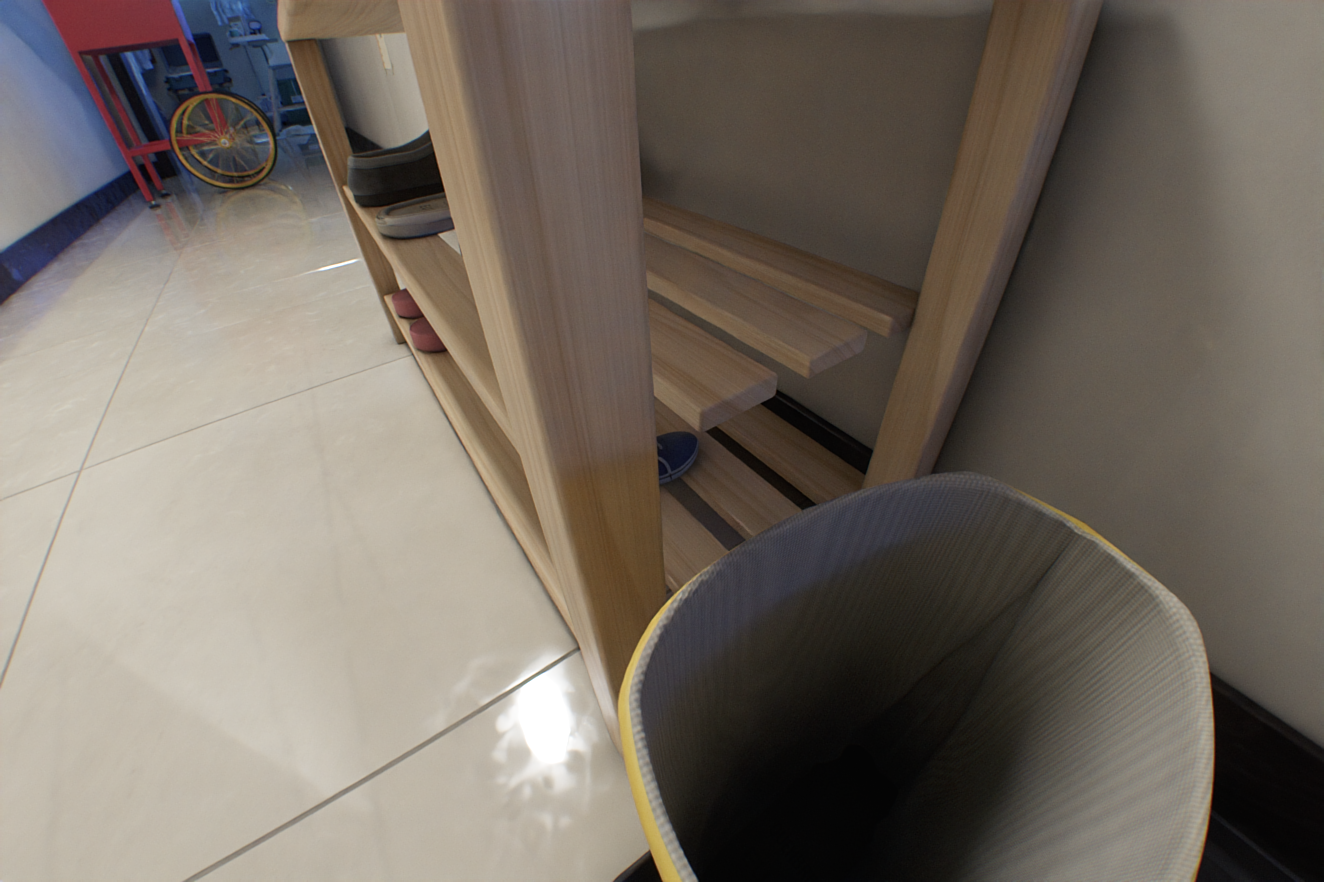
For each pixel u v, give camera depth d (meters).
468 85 0.077
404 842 0.284
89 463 0.578
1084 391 0.271
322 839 0.283
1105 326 0.250
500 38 0.076
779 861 0.252
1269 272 0.186
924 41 0.267
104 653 0.375
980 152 0.228
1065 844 0.079
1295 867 0.236
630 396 0.135
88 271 1.247
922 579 0.132
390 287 0.755
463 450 0.588
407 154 0.521
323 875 0.267
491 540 0.480
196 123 4.942
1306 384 0.188
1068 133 0.230
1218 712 0.252
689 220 0.446
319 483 0.546
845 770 0.297
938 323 0.282
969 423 0.341
